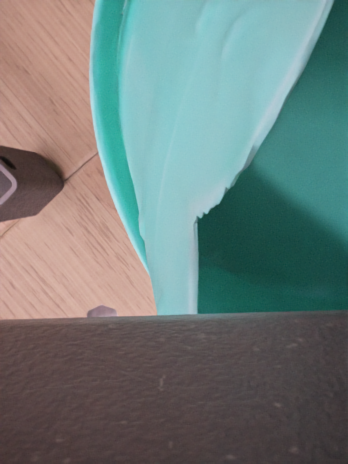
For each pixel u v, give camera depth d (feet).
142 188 0.416
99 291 1.254
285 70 0.222
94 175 1.239
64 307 1.258
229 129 0.254
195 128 0.299
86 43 1.224
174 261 0.304
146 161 0.399
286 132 0.682
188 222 0.284
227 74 0.273
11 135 1.240
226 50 0.276
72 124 1.235
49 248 1.252
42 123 1.237
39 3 1.222
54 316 1.260
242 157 0.234
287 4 0.240
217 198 0.252
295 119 0.677
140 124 0.439
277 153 0.692
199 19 0.323
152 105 0.396
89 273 1.252
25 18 1.225
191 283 0.270
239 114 0.249
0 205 0.926
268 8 0.256
